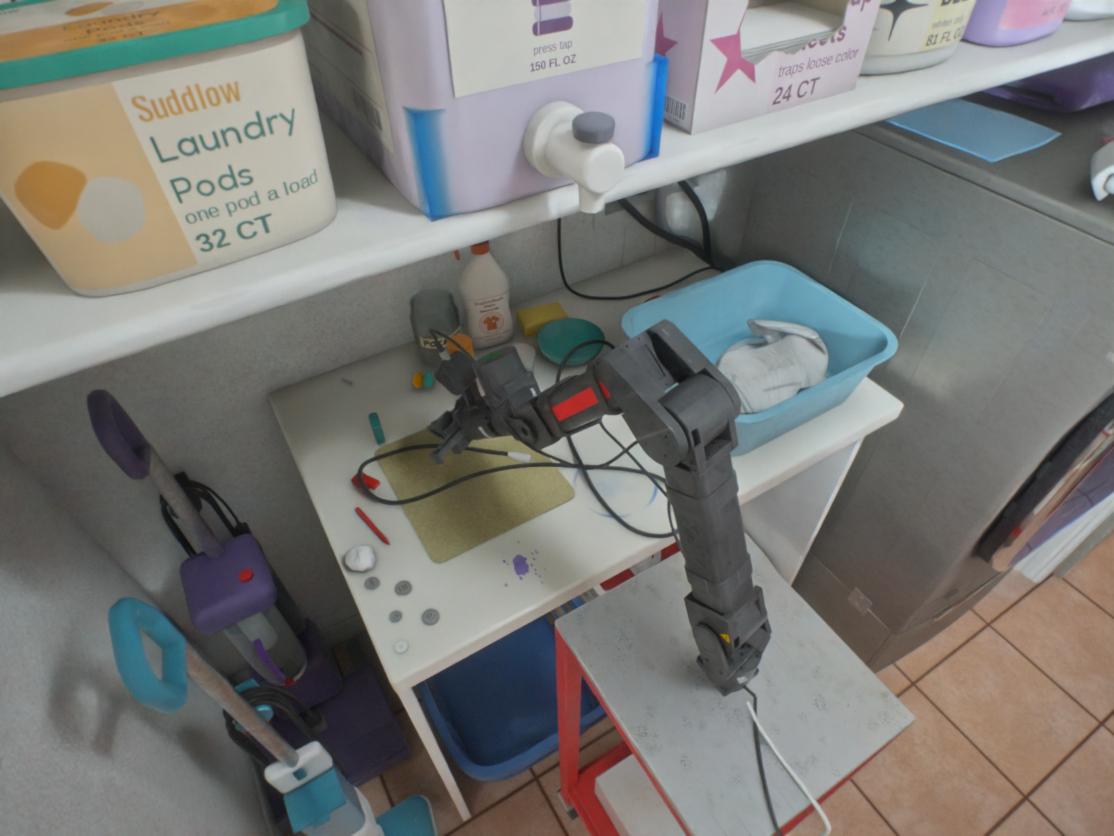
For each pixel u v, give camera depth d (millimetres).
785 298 1230
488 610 877
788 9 521
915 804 1501
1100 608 1838
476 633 855
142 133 294
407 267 1173
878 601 1467
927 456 1193
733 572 660
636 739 729
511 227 402
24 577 871
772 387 1082
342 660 1765
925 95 533
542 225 1271
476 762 1579
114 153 293
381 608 881
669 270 1440
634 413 582
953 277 1016
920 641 1652
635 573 1843
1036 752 1574
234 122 312
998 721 1627
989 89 1114
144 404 1072
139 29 285
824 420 1115
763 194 1291
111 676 998
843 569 1531
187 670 775
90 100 276
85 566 1085
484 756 1589
